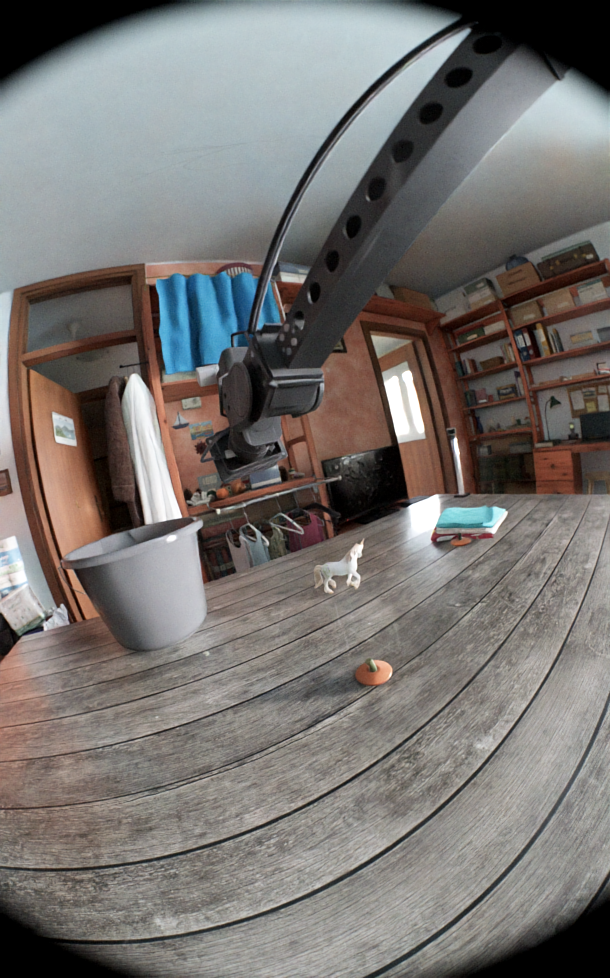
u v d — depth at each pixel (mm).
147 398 1290
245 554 1144
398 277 2378
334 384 2203
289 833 151
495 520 770
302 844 137
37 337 1713
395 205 93
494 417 2808
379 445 2408
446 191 84
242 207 1235
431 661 355
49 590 1319
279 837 147
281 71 323
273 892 88
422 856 101
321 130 698
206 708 350
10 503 1213
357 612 553
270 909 71
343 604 600
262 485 1642
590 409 1794
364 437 2334
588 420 1709
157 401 1332
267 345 221
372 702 313
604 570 359
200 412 1753
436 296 2827
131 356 2408
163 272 1571
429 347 2762
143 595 488
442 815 135
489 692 259
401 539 911
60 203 687
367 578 697
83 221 892
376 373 2387
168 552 522
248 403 238
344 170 1005
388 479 2127
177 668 461
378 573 709
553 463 1930
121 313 1992
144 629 497
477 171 869
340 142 784
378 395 2410
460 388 3032
